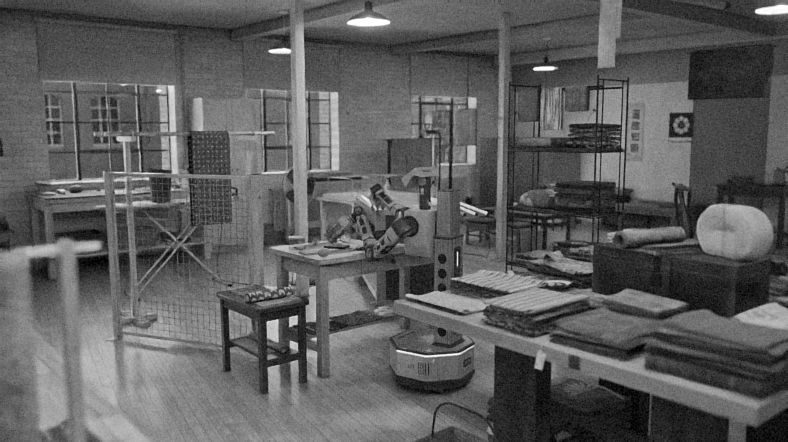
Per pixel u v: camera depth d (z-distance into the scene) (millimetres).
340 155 10333
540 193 5718
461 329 2658
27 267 1195
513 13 7840
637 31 9305
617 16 5215
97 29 7969
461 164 11952
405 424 3611
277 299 4144
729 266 2580
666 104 10342
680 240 3033
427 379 3973
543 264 3359
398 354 4057
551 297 2645
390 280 5676
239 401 3928
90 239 7548
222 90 9033
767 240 2588
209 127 8533
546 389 2897
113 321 5136
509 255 8500
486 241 9144
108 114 8351
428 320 2803
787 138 9082
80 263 8092
